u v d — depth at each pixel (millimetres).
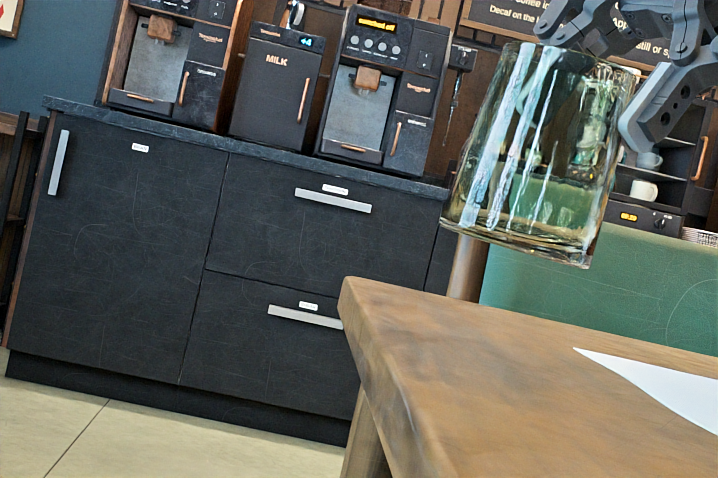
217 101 3000
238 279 2963
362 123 3248
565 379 508
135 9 3080
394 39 3064
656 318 974
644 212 3206
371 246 2986
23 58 3535
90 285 2932
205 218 2944
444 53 3079
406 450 340
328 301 2987
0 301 3550
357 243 2982
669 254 982
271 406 3066
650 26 466
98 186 2916
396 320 594
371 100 3245
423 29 3070
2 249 3570
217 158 2936
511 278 951
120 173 2918
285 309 2946
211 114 3001
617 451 354
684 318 975
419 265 3000
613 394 494
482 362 500
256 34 3093
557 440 349
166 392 3039
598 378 542
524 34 3622
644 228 3210
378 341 498
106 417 2819
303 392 2999
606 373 573
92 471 2344
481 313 768
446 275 3008
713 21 445
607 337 814
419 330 571
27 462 2303
